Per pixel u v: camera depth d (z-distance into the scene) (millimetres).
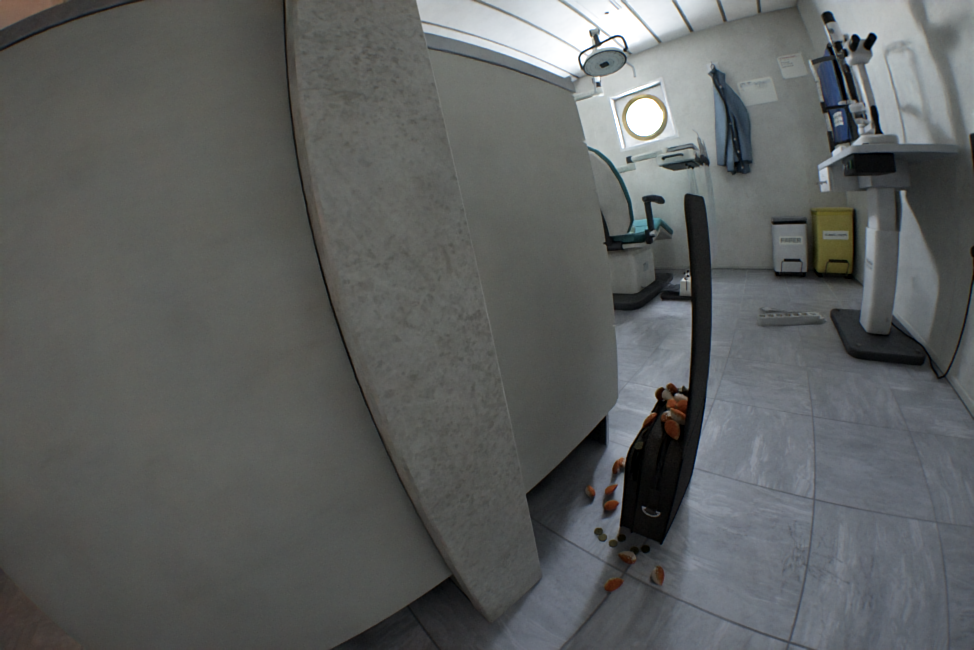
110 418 118
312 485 231
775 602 188
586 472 619
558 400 524
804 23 713
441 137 227
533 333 465
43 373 76
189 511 155
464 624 331
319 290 233
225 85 152
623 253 1768
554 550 444
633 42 1681
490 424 286
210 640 131
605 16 1351
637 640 240
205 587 148
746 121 1433
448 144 232
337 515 246
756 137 1465
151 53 98
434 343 240
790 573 212
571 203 512
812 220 1303
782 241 1425
